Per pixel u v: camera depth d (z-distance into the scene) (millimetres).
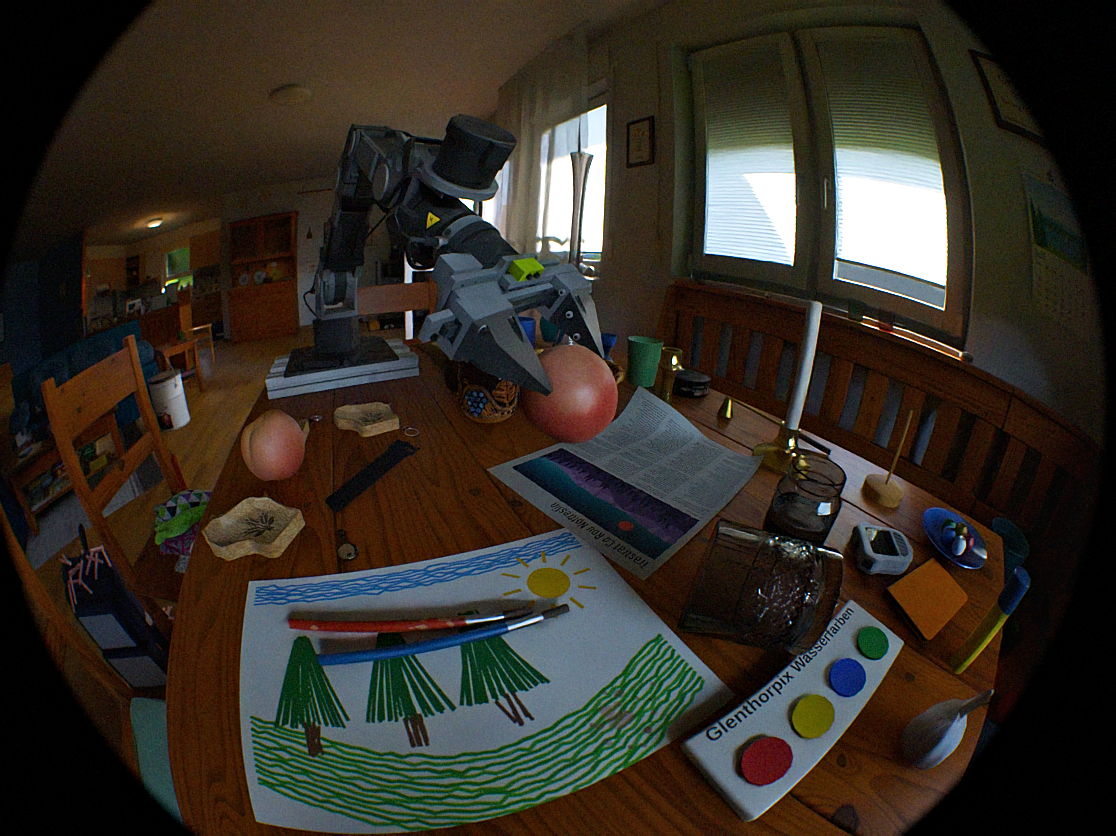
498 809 96
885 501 321
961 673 74
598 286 2061
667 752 129
